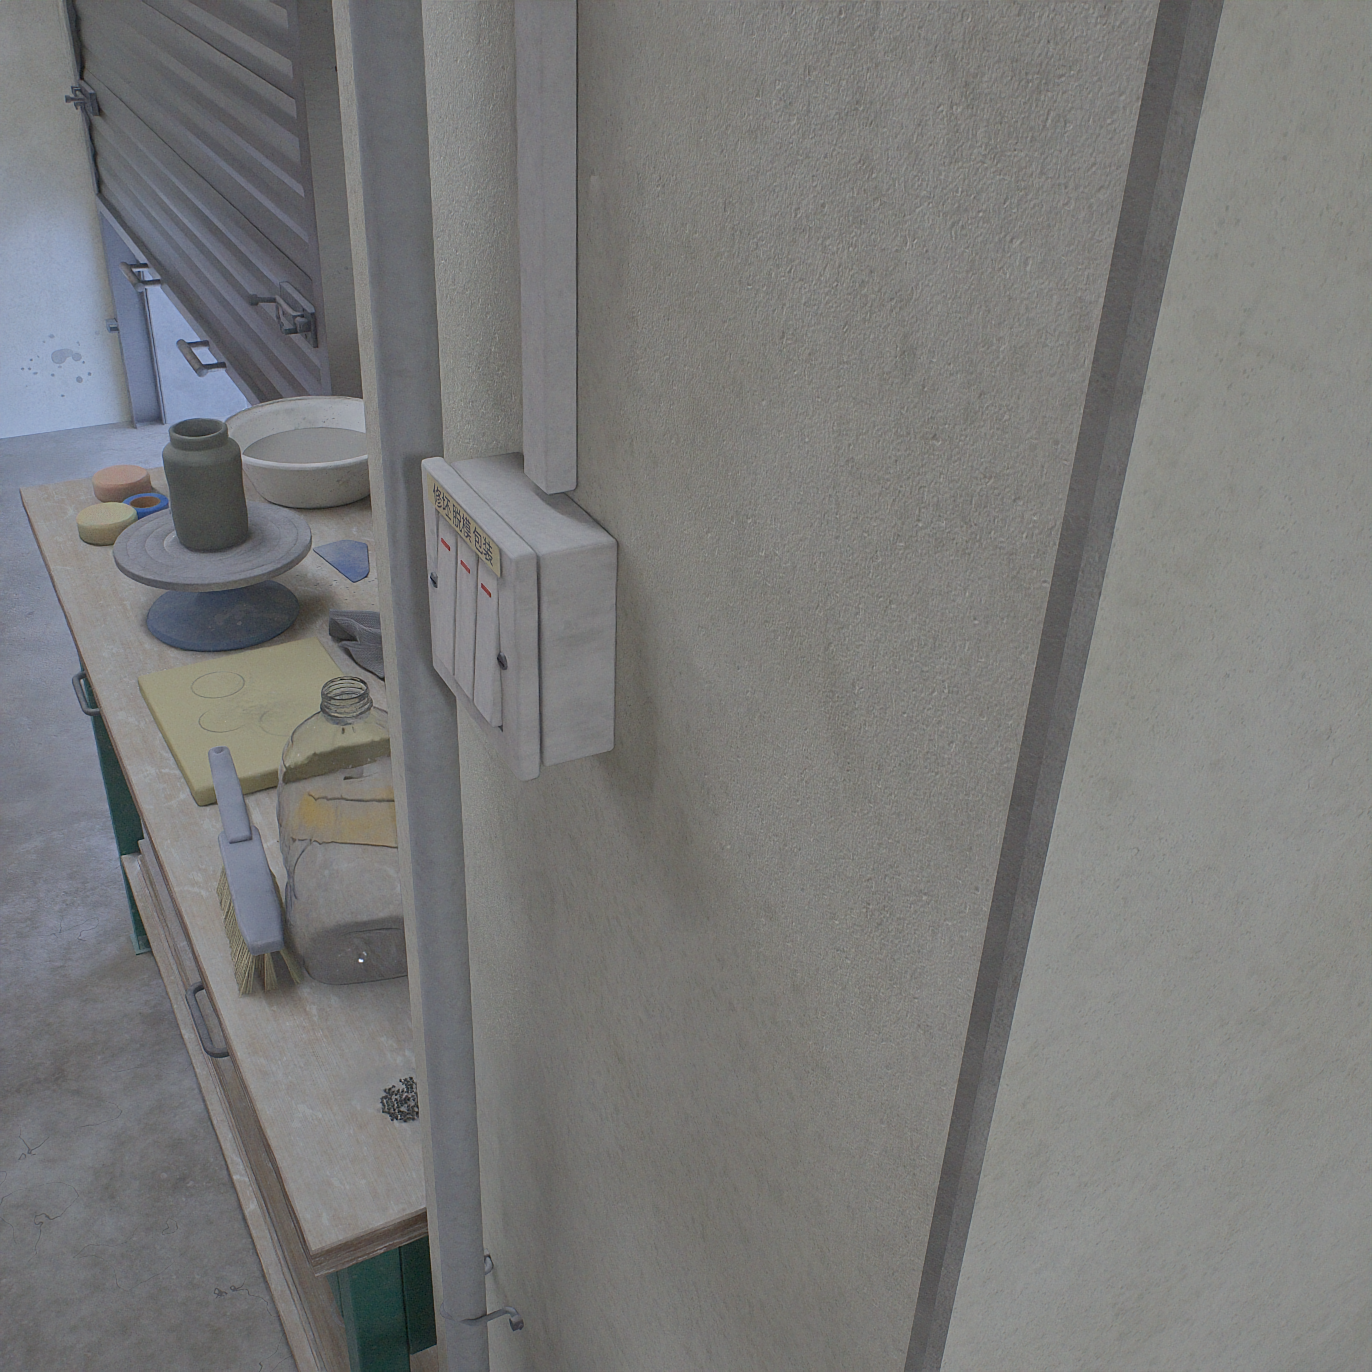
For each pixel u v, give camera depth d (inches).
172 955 82.42
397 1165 42.74
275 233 96.67
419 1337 46.00
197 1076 76.61
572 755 20.18
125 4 124.16
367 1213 41.28
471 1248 31.61
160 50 116.96
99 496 79.44
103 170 151.80
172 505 65.76
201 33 104.08
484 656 19.76
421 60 19.55
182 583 63.96
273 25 87.67
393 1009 48.09
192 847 54.83
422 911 26.82
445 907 26.67
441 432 22.27
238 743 59.19
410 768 25.23
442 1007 27.91
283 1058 46.09
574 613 19.06
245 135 97.97
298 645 65.93
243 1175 71.33
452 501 19.64
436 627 21.70
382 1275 43.77
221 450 64.59
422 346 21.36
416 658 23.95
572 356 18.66
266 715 61.00
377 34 19.11
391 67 19.33
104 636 67.66
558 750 20.02
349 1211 41.32
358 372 90.21
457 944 27.27
